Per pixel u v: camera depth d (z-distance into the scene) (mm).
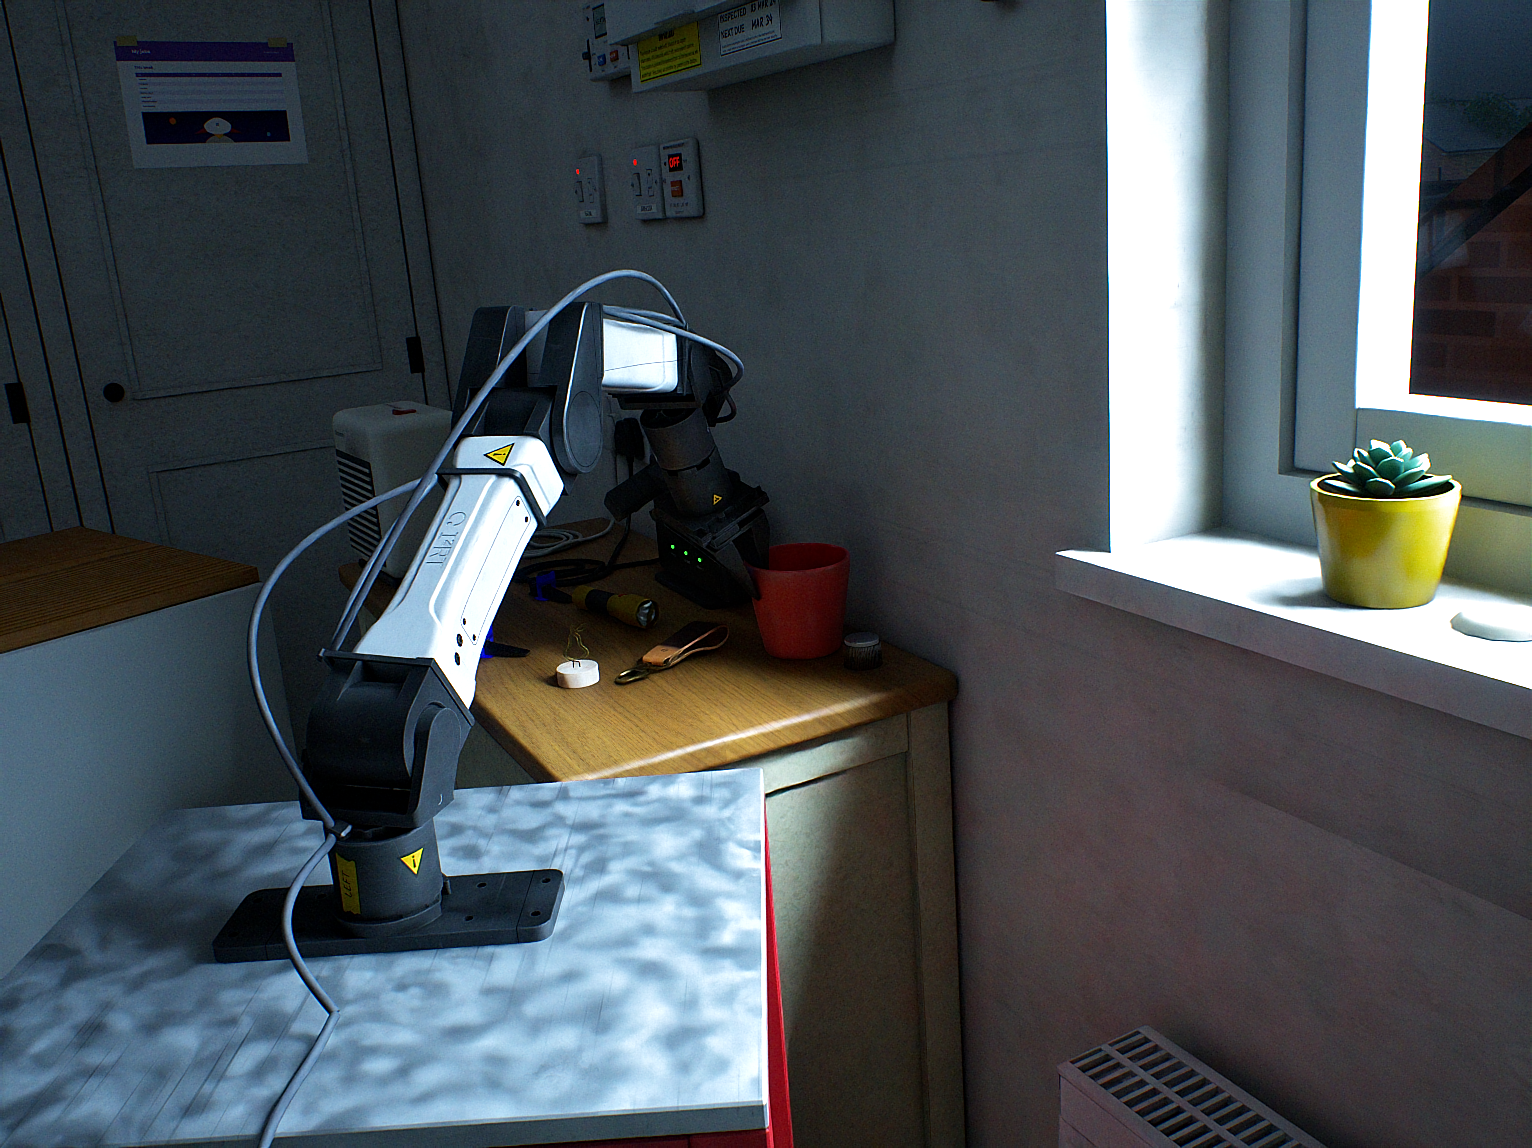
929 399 1210
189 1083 666
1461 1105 843
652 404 1196
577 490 2107
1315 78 945
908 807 1283
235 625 1897
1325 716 880
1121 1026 1137
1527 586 865
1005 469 1132
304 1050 686
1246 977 992
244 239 2439
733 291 1508
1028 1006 1258
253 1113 640
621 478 1928
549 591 1590
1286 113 958
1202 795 997
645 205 1649
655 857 864
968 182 1101
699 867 846
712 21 1250
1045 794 1170
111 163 2313
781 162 1361
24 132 2240
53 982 769
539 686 1296
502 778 1300
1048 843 1180
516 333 975
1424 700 775
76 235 2310
